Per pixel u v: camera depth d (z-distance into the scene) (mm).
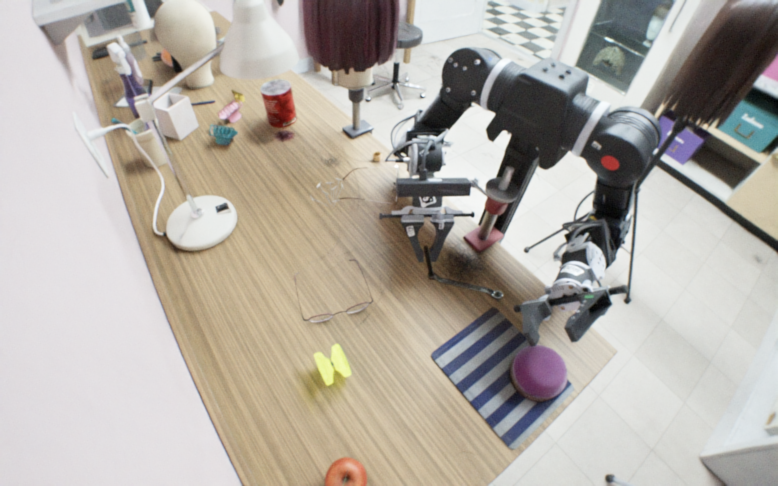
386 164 957
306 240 794
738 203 1994
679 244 1959
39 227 286
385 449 543
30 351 190
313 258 765
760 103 1770
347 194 884
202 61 558
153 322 510
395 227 823
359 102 952
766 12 814
